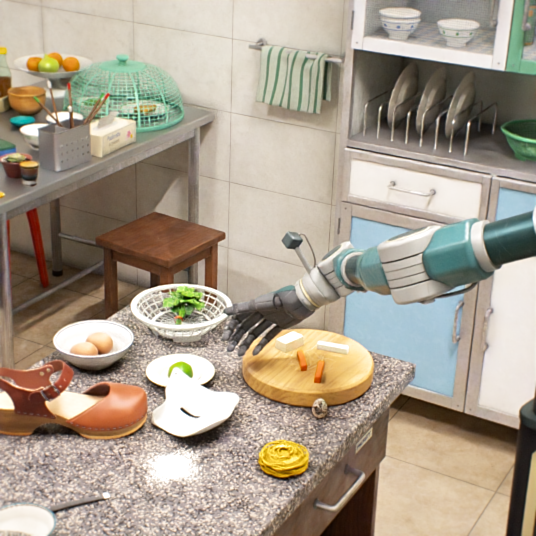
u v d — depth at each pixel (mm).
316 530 1935
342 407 1984
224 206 4037
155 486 1750
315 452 1851
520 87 3358
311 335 2156
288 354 2083
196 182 3945
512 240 1500
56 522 1598
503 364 3233
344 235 3339
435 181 3145
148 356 2128
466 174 3087
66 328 2126
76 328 2141
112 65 3734
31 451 1827
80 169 3294
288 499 1732
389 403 2050
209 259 3708
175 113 3727
